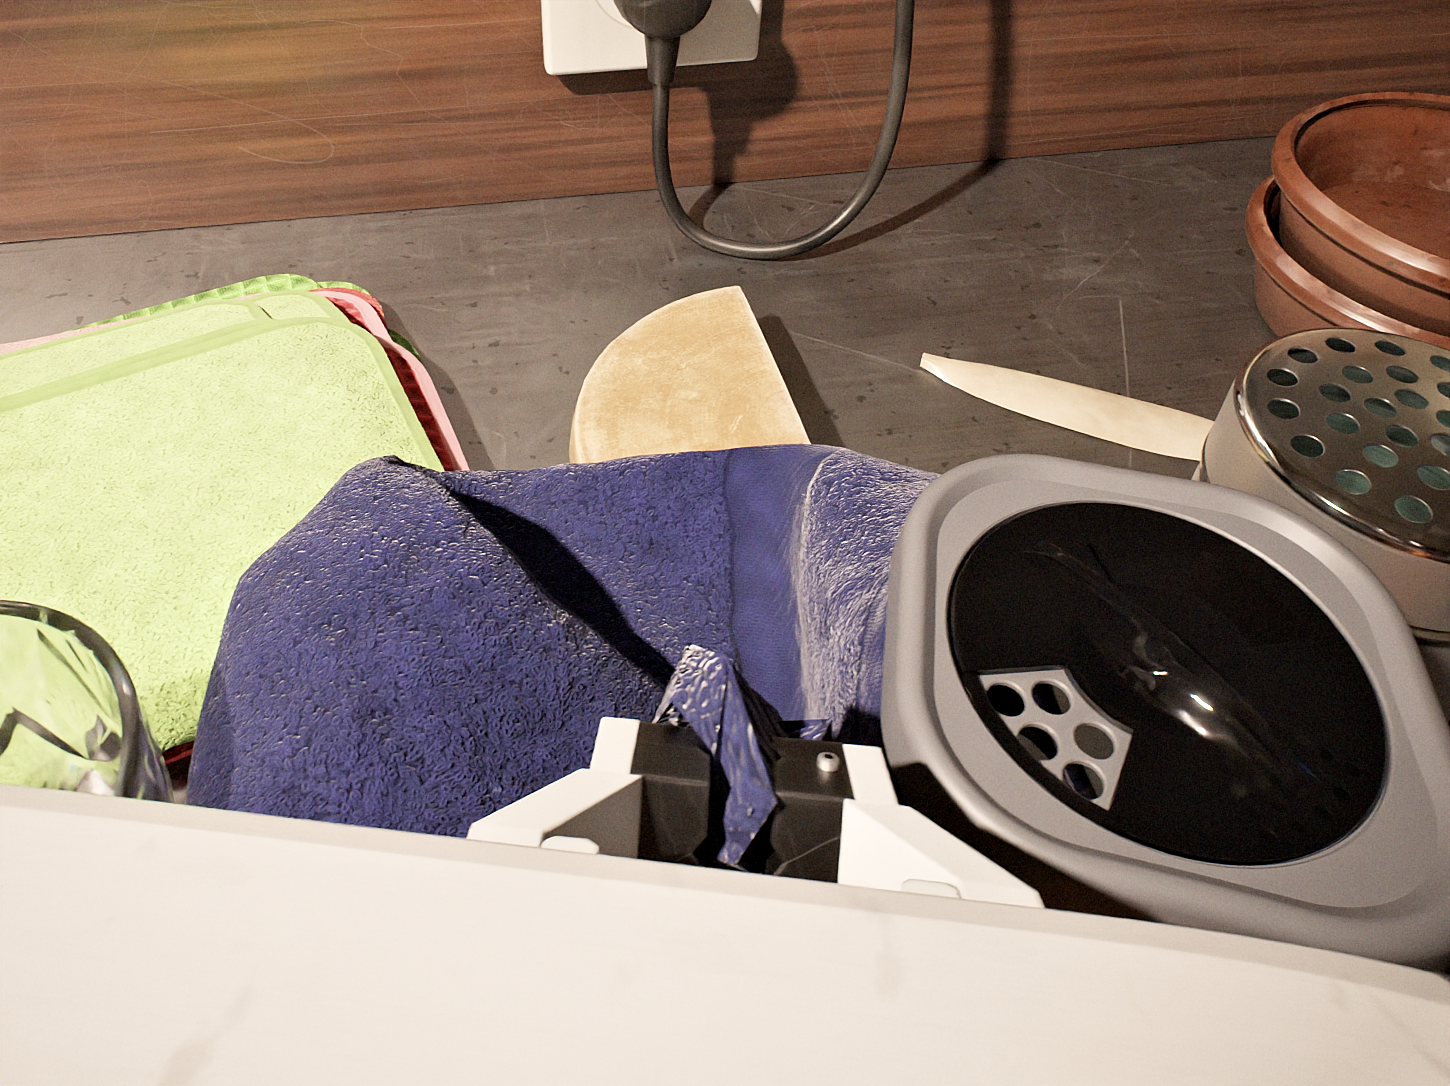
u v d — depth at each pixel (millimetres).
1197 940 97
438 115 448
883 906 99
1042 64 472
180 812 107
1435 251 394
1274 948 98
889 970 90
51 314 423
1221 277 435
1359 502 230
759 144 478
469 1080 77
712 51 436
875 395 386
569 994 85
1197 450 362
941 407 381
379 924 92
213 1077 76
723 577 275
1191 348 404
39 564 291
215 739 216
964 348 404
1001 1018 86
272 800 202
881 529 233
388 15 419
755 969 89
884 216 468
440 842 105
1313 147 410
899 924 96
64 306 427
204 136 440
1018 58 469
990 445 368
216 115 435
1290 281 381
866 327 414
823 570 237
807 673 243
